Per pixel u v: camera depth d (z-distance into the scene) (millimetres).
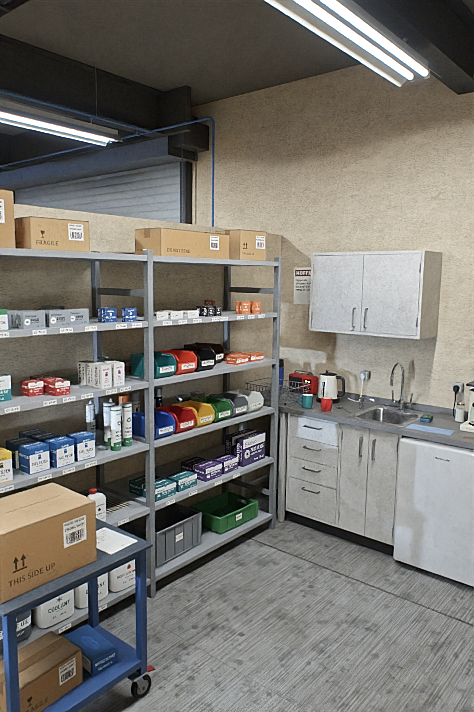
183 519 3694
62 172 5936
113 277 3400
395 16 2595
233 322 4316
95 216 3257
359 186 4195
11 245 2445
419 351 4026
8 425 2970
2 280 2865
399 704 2443
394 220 4048
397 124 3963
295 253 4618
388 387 4208
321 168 4385
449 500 3349
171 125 4741
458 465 3294
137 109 4656
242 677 2595
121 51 3921
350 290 3972
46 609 2725
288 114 4528
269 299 4644
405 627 2984
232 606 3154
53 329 2558
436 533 3422
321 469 3984
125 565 3077
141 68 4237
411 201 3954
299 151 4496
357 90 4130
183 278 3856
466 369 3827
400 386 4146
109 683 2277
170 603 3175
